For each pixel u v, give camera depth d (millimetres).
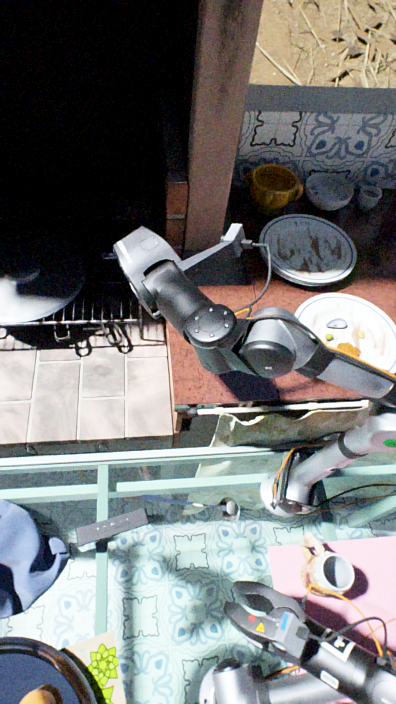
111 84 1172
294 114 1114
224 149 891
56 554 869
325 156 1226
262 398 904
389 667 540
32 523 851
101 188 1453
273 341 490
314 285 1060
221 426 941
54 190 1440
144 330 1178
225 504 929
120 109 1233
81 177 1411
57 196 1463
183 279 610
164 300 597
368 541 930
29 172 1376
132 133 1296
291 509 853
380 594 874
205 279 1133
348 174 1284
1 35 1057
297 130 1152
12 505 870
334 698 671
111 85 1175
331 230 1164
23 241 1176
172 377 919
